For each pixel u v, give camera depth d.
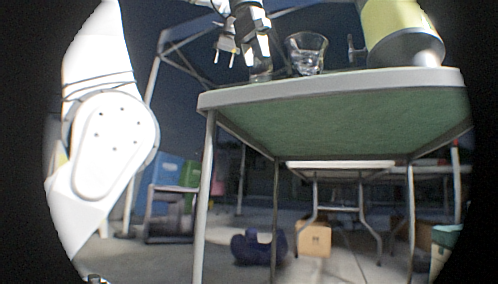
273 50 2.793
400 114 0.448
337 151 0.874
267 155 0.923
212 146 0.426
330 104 0.432
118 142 0.243
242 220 3.252
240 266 1.201
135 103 0.272
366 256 1.464
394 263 1.258
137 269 0.970
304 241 1.526
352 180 2.457
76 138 0.211
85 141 0.213
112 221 2.109
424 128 0.518
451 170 1.270
